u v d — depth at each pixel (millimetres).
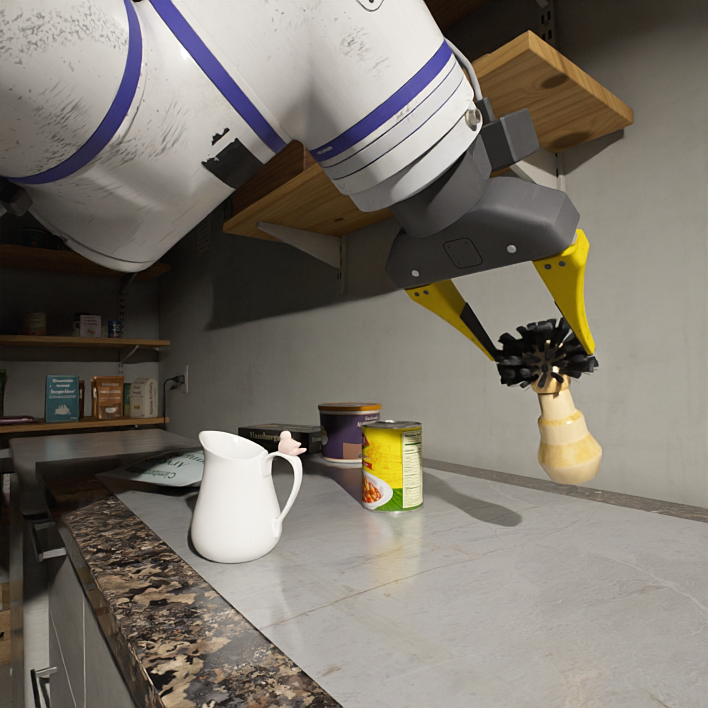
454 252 329
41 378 2117
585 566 401
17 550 1117
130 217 253
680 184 600
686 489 588
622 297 655
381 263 1063
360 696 242
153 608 338
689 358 589
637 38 641
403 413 998
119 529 514
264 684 254
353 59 232
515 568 401
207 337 1890
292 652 282
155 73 207
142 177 228
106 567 411
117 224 253
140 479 641
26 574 933
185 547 457
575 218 296
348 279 1159
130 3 198
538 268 317
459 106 259
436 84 249
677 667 258
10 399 2043
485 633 300
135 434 1745
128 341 2014
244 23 218
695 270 586
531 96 571
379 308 1066
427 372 946
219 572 398
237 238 1682
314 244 1122
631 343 645
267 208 960
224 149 249
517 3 794
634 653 273
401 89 242
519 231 292
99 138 195
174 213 265
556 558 421
